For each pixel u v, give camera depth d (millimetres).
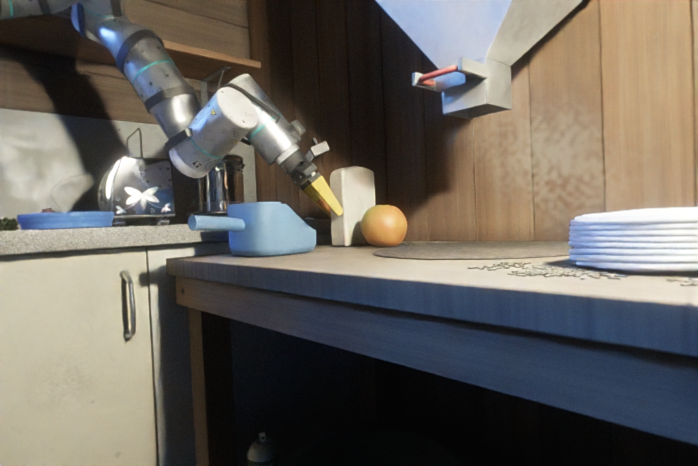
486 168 1072
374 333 537
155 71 989
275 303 693
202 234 1039
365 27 1341
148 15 1569
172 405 1031
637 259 417
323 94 1500
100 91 1468
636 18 832
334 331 592
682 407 316
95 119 1454
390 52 1275
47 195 1367
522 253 665
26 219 922
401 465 1033
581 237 473
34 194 1345
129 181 1128
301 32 1569
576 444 950
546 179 969
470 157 1102
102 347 937
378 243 1009
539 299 372
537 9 754
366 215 1015
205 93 1699
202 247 1081
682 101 787
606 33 870
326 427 1323
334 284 564
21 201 1325
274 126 1026
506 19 727
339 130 1450
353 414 1393
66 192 1399
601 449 914
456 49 791
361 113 1372
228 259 857
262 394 1184
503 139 1037
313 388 1293
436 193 1182
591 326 343
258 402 1176
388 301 497
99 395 933
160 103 989
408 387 1287
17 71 1324
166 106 988
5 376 831
